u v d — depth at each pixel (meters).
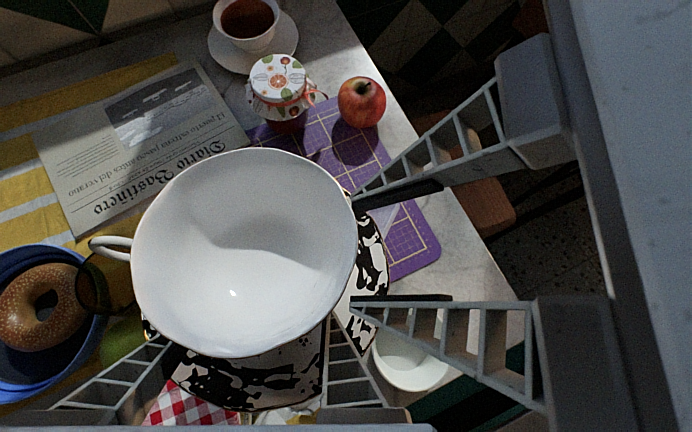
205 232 0.149
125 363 0.107
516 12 1.129
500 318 0.073
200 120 0.474
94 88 0.497
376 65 1.047
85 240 0.424
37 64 0.598
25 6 0.514
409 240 0.431
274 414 0.358
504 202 0.765
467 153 0.079
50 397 0.368
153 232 0.124
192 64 0.504
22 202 0.438
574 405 0.051
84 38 0.594
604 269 0.054
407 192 0.094
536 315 0.058
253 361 0.150
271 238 0.163
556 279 1.160
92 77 0.504
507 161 0.078
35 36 0.557
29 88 0.495
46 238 0.423
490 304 0.067
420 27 0.976
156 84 0.492
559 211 1.240
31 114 0.480
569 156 0.073
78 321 0.369
